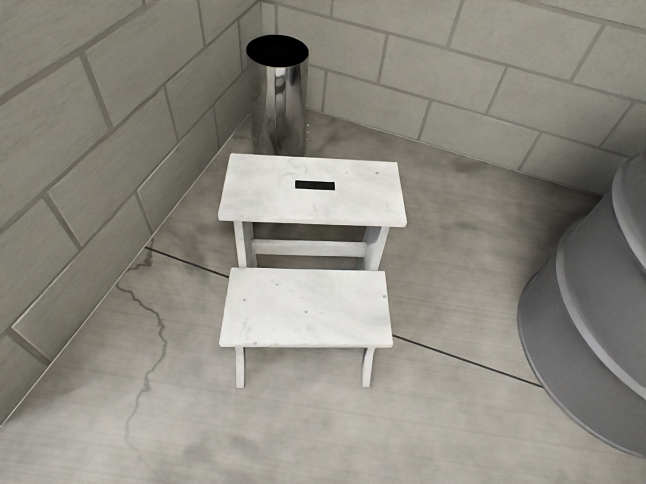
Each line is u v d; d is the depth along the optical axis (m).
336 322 1.008
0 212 0.823
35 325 1.001
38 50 0.797
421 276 1.414
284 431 1.061
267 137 1.486
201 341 1.184
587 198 1.762
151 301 1.242
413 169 1.750
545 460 1.089
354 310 1.034
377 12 1.519
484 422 1.132
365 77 1.724
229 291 1.026
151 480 0.962
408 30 1.532
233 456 1.012
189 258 1.352
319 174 0.976
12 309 0.922
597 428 1.122
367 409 1.119
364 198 0.944
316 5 1.569
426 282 1.401
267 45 1.421
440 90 1.662
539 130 1.655
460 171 1.777
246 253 1.060
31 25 0.769
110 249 1.193
